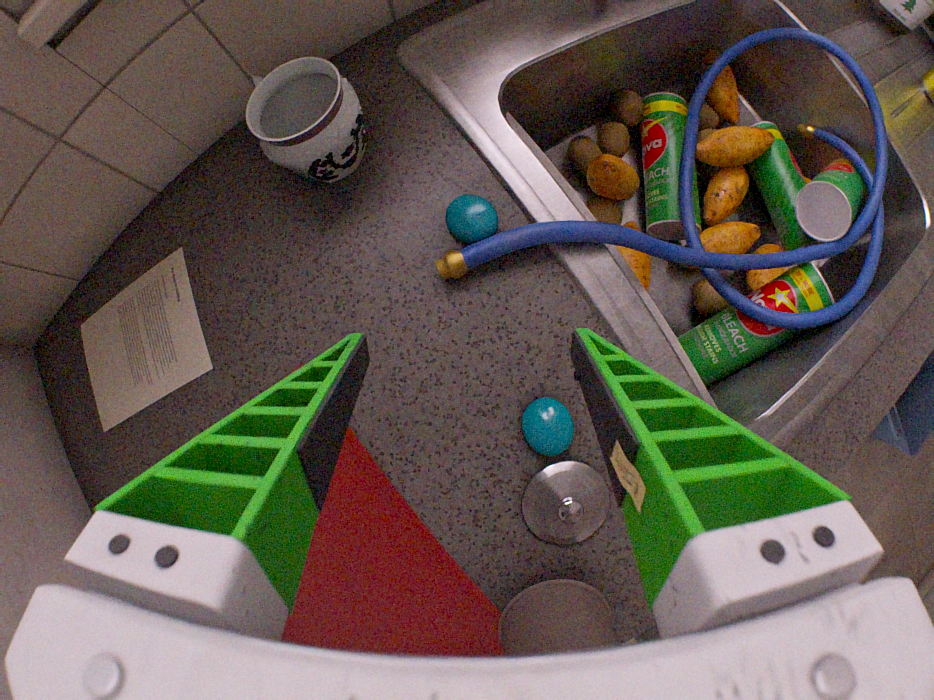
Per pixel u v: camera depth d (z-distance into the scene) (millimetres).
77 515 318
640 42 365
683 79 487
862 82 288
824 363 299
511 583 311
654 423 88
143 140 277
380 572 316
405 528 317
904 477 1109
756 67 421
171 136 298
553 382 316
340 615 317
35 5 103
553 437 293
